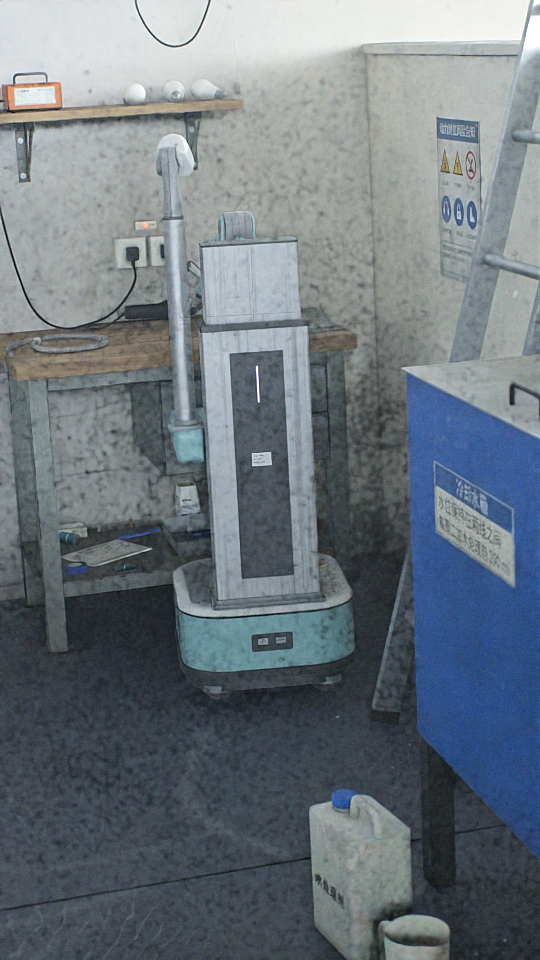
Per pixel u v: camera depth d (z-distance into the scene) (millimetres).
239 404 4254
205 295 4202
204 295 4204
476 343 4117
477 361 3303
